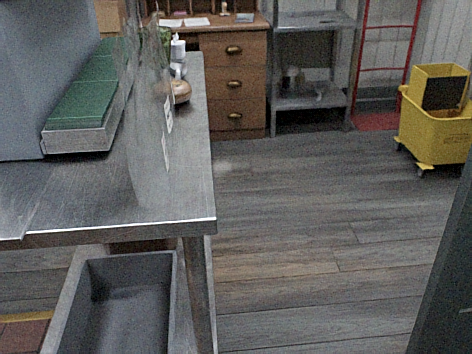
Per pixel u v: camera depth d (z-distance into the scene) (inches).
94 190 29.98
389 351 57.89
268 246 76.56
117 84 40.36
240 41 97.66
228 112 106.94
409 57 115.32
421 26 116.54
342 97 112.98
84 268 51.69
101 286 55.05
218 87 103.11
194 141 36.15
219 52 98.54
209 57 98.93
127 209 27.98
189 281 31.48
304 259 73.52
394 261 72.70
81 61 46.13
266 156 104.74
